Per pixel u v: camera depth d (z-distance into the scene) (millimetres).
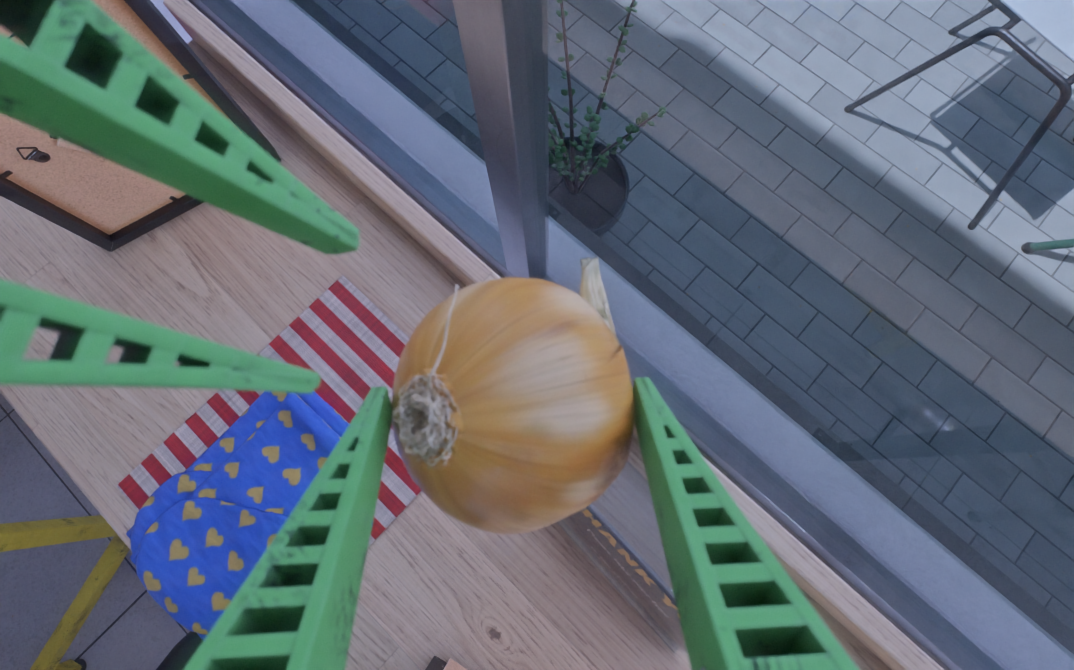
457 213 894
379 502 443
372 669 414
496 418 130
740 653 91
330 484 122
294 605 99
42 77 73
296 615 101
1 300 69
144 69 82
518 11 356
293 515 115
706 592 100
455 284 492
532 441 129
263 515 428
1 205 516
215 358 90
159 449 455
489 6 348
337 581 106
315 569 107
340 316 483
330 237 109
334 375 469
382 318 482
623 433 143
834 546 759
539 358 133
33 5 77
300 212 102
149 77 83
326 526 113
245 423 455
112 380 78
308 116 486
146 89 86
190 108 88
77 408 467
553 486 133
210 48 519
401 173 913
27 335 71
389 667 414
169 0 520
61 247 505
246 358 94
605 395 137
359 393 465
